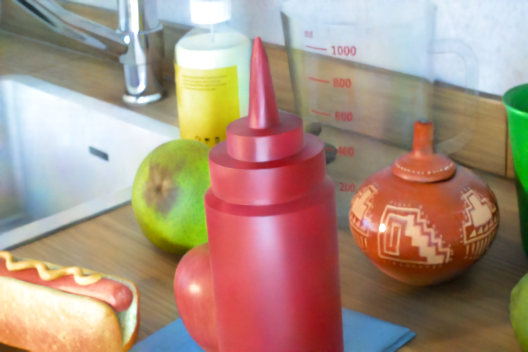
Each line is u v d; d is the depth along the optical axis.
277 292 0.390
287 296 0.391
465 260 0.636
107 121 1.051
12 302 0.594
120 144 1.042
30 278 0.607
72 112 1.107
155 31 1.070
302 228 0.385
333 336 0.409
